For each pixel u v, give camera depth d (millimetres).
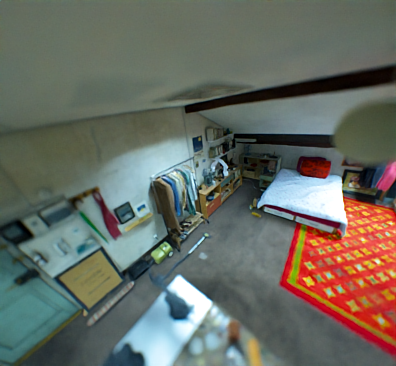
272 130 3016
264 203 2914
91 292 1777
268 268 1981
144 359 945
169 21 248
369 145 582
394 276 1527
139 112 1892
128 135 1857
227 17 259
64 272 1583
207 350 889
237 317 1530
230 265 2139
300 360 1138
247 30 315
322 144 2757
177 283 1456
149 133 2083
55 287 1533
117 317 1690
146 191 2271
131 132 1878
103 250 1903
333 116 1797
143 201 2262
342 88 1078
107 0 178
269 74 833
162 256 2334
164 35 291
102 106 990
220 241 2597
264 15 264
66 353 1401
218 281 1948
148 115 2002
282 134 3117
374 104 575
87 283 1765
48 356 1386
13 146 1099
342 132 679
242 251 2324
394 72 861
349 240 2085
